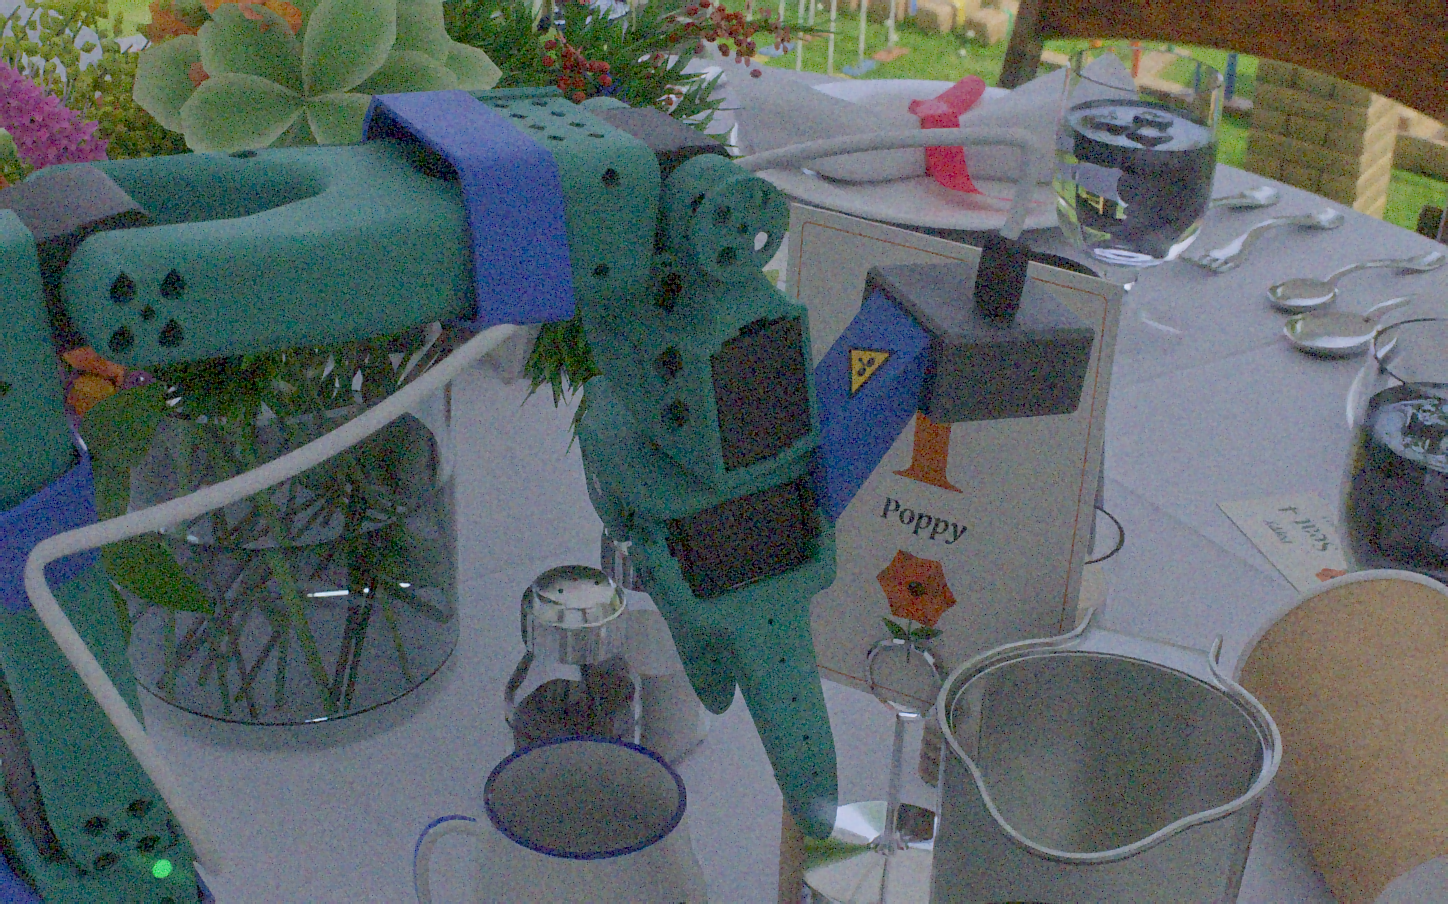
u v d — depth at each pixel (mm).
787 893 582
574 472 905
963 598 619
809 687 509
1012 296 493
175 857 448
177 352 390
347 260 405
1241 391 1007
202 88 554
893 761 653
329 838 676
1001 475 597
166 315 385
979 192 1195
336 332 409
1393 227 1220
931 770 714
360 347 700
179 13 548
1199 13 1865
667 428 494
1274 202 1241
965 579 616
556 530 861
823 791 515
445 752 722
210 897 469
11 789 458
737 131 1192
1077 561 595
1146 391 1002
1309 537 880
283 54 576
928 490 611
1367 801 625
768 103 1174
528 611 650
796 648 508
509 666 771
